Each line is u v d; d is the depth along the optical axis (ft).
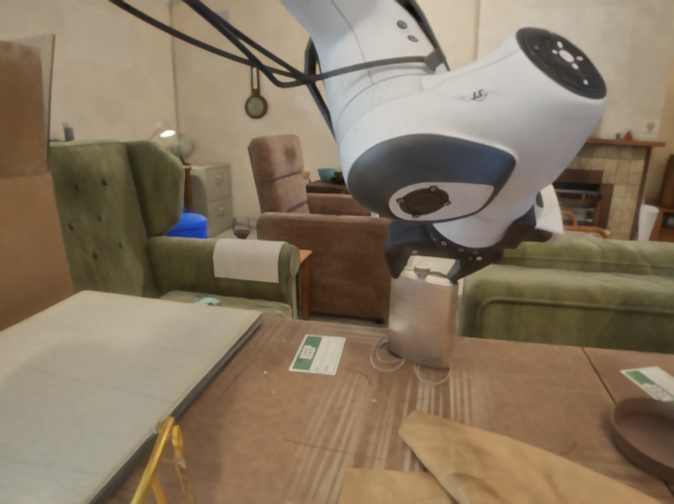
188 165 13.667
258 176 7.354
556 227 1.159
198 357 1.695
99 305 2.189
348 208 9.057
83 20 9.630
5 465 1.075
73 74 9.563
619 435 1.193
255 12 12.282
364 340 1.992
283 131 13.274
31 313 2.268
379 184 0.820
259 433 1.358
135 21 11.422
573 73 0.711
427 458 1.156
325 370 1.733
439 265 4.230
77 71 9.669
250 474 1.179
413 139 0.757
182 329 1.937
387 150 0.773
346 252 6.920
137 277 4.958
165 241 5.184
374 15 0.882
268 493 1.112
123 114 11.476
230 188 14.369
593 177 10.115
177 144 13.217
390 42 0.864
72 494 0.993
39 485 1.015
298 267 5.070
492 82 0.742
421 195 0.834
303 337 2.023
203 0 12.541
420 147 0.759
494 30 10.022
